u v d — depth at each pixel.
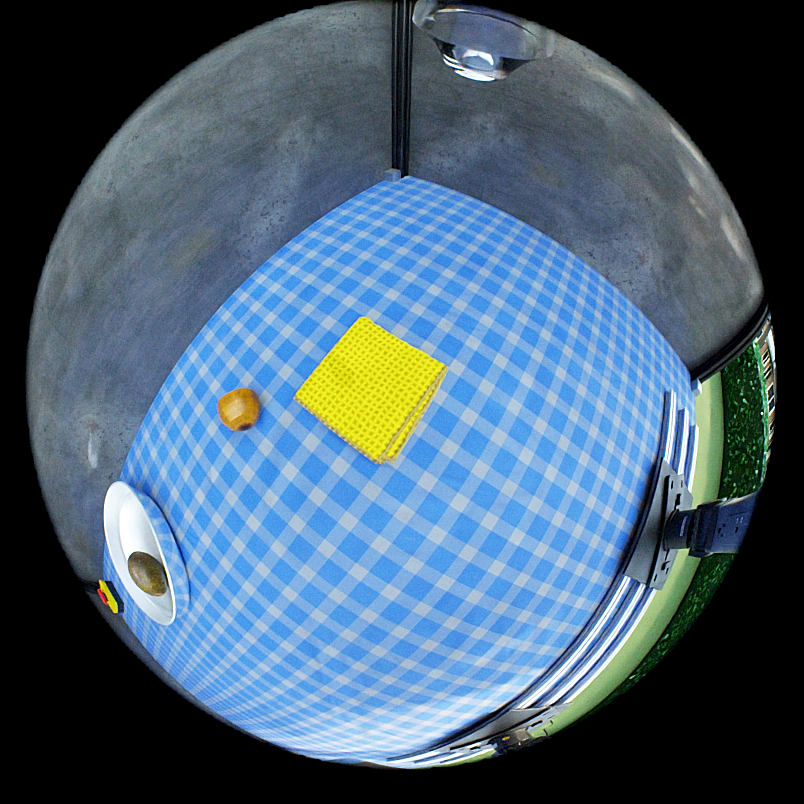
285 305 0.348
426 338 0.328
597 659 0.124
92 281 0.103
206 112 0.099
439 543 0.241
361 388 0.291
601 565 0.210
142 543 0.194
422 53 0.172
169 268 0.222
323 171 0.349
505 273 0.377
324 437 0.282
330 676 0.158
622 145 0.149
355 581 0.223
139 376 0.245
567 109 0.165
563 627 0.178
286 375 0.308
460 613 0.206
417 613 0.207
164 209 0.160
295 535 0.239
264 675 0.140
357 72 0.194
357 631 0.195
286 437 0.280
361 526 0.247
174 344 0.295
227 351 0.321
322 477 0.266
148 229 0.155
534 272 0.383
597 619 0.162
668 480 0.213
